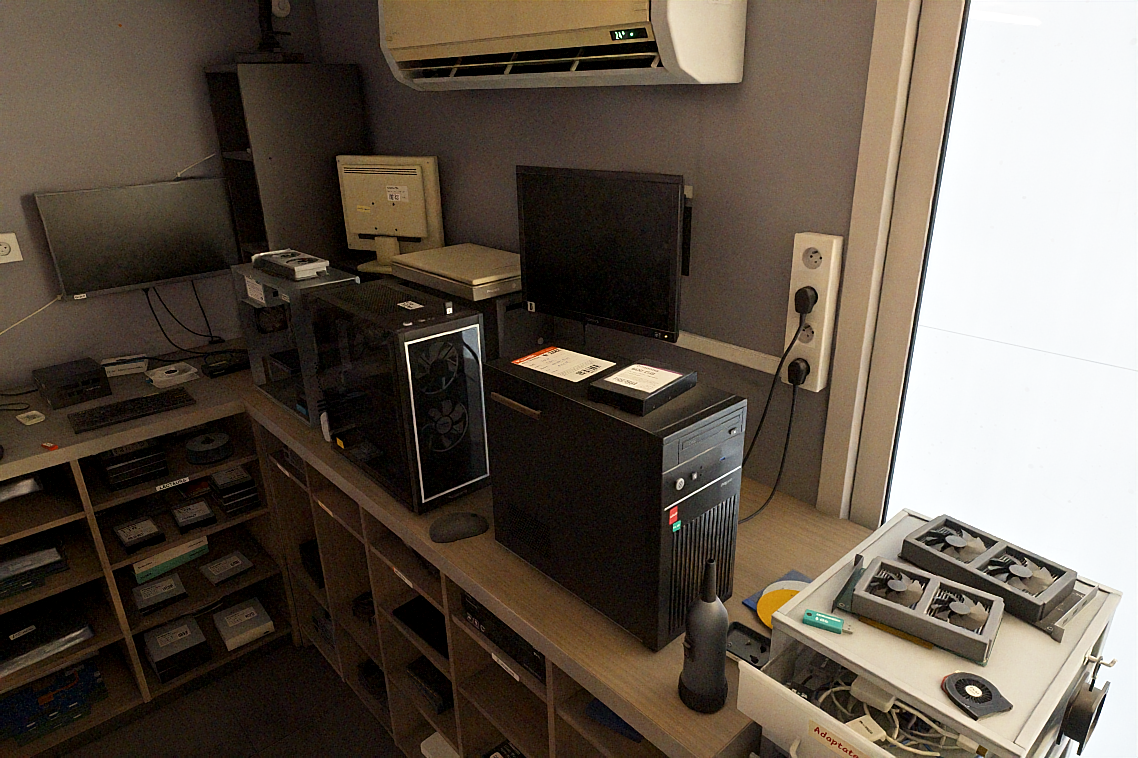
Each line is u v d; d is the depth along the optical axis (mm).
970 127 1142
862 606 896
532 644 1201
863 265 1282
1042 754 828
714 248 1527
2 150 2064
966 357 1240
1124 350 1069
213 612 2545
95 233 2182
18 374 2228
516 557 1363
